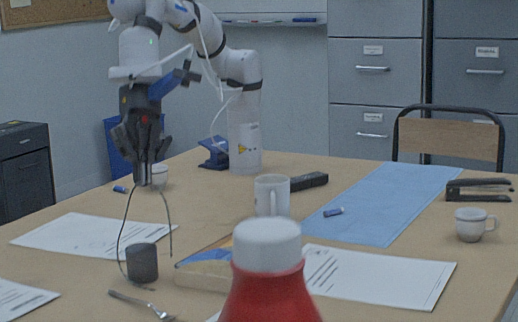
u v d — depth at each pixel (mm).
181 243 1537
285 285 692
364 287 1291
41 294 1312
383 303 1227
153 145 1295
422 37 3509
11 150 3695
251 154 2012
